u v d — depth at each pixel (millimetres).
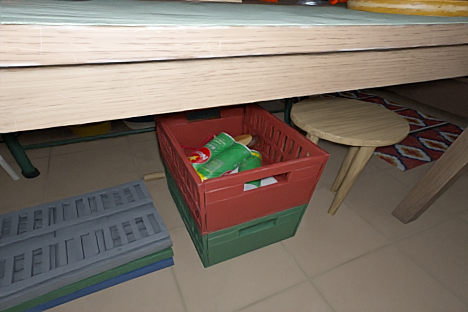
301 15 251
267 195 588
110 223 692
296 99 1894
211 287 694
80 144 1255
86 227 719
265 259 773
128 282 695
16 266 595
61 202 748
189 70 223
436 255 817
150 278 707
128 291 676
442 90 1714
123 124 1449
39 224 695
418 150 1353
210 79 237
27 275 566
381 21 233
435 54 345
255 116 819
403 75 349
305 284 714
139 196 801
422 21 248
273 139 758
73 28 137
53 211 737
